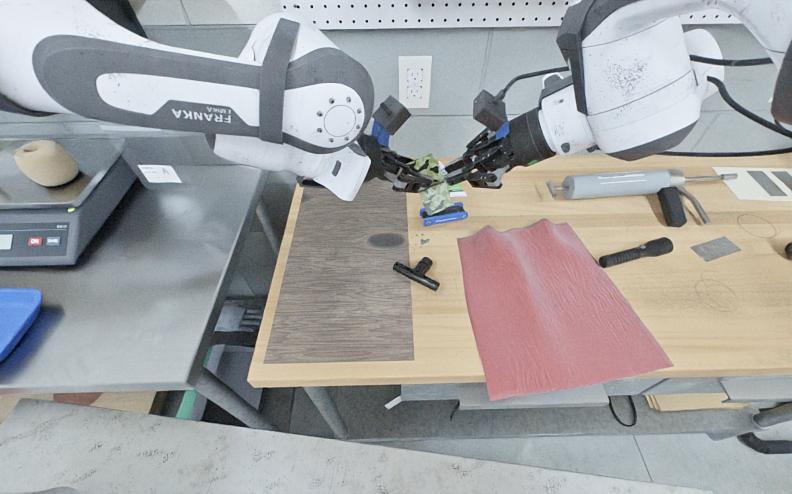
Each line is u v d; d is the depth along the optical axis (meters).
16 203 0.693
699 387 0.688
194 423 0.629
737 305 0.651
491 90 0.809
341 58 0.312
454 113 0.851
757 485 1.218
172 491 0.565
